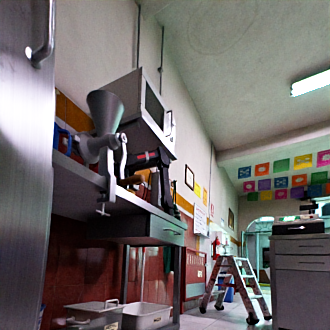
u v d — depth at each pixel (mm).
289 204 6292
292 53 2652
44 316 1202
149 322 1188
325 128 3678
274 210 6446
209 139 4046
